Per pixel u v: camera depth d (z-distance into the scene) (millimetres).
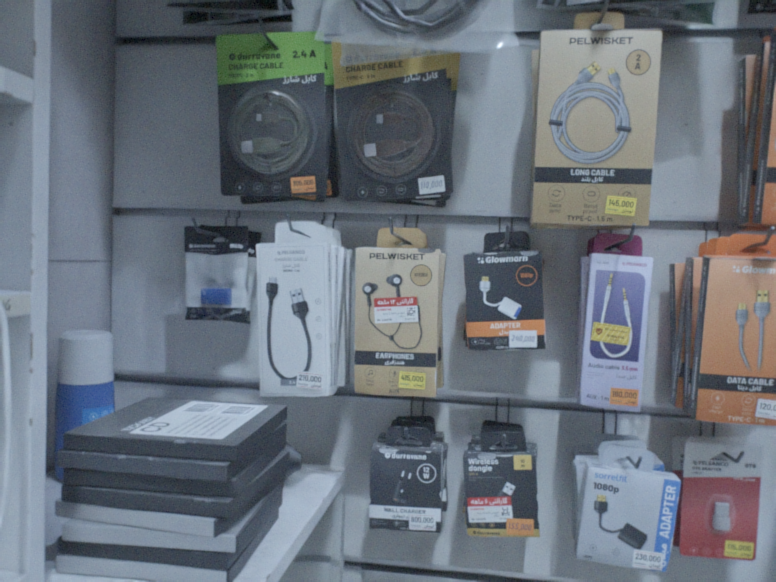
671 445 721
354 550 777
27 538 440
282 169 705
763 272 573
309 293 641
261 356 652
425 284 658
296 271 643
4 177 433
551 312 734
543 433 740
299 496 648
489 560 755
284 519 590
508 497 663
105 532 469
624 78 601
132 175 799
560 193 622
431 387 662
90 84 752
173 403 576
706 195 706
